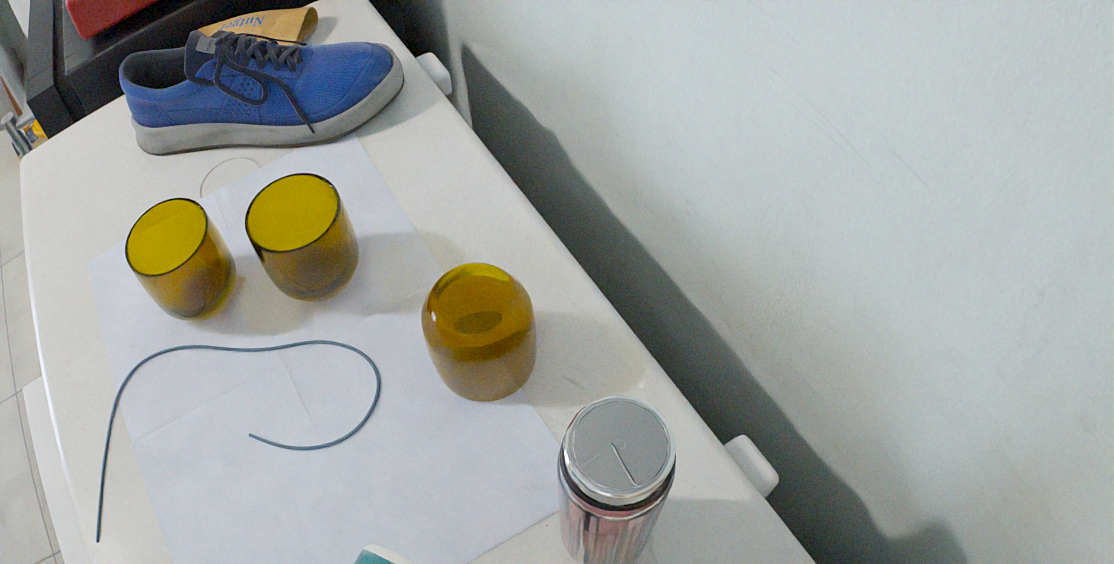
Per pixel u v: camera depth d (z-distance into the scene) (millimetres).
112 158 694
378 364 559
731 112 534
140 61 653
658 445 344
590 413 354
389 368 557
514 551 480
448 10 969
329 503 497
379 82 680
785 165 507
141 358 560
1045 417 372
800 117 468
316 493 500
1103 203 283
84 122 730
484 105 1026
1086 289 312
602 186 805
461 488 504
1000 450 421
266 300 592
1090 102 267
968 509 475
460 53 1010
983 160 346
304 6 827
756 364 683
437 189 657
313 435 526
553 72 774
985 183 352
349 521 489
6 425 1390
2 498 1284
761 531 483
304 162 678
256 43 647
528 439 525
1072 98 276
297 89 658
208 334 574
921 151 385
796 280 561
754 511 492
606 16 622
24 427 1392
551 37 737
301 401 541
